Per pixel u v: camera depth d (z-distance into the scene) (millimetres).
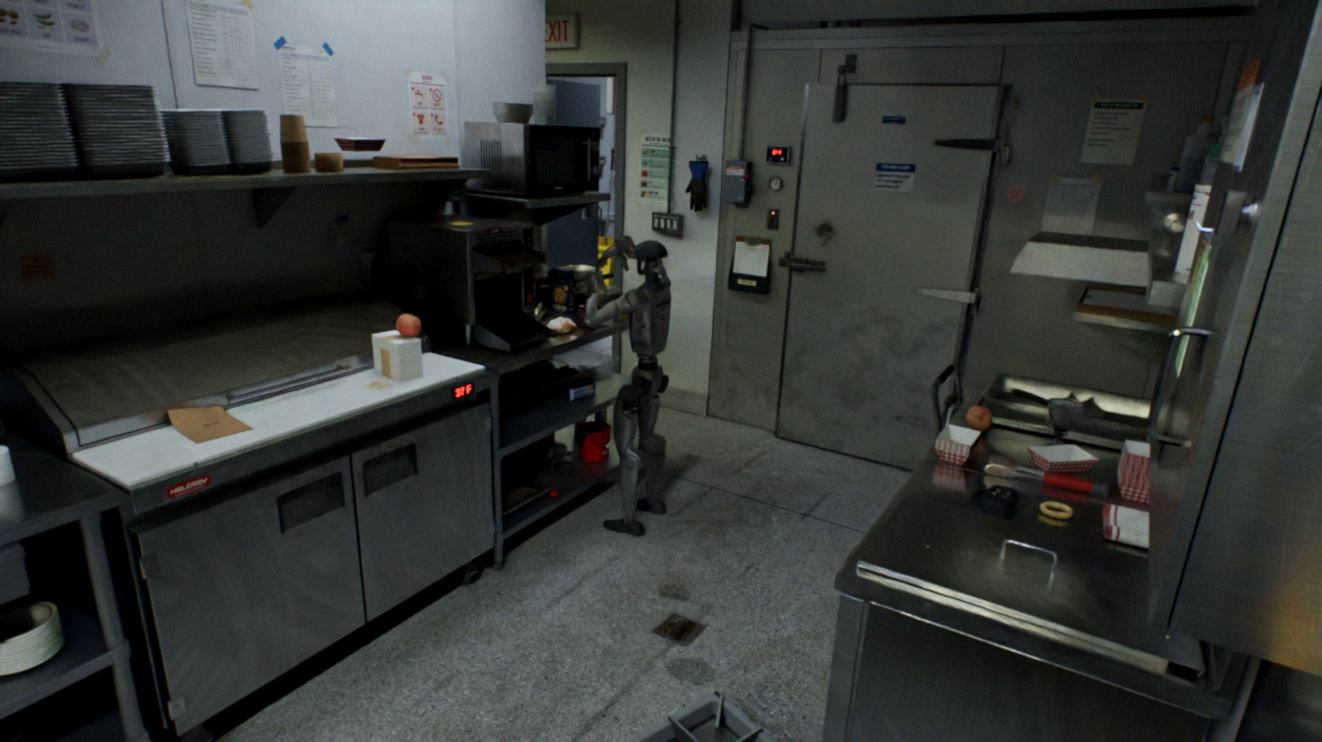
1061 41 3501
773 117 4293
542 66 3853
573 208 3884
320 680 2522
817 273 4284
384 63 3077
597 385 3828
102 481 1837
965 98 3679
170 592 1969
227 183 2349
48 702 2114
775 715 2452
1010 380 2689
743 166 4378
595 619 2892
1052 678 1408
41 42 2134
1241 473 623
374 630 2779
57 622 1885
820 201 4174
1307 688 994
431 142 3353
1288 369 590
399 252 3119
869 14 3992
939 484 2007
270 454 2121
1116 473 2120
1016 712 1460
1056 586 1537
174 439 2088
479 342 3045
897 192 3951
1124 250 2150
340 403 2399
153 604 1937
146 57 2360
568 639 2774
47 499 1743
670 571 3227
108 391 2109
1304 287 573
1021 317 3875
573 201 3544
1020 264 2298
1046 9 3584
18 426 2107
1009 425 2415
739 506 3812
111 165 2105
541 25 3791
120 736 2009
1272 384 598
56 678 1813
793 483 4087
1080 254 2209
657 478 3652
